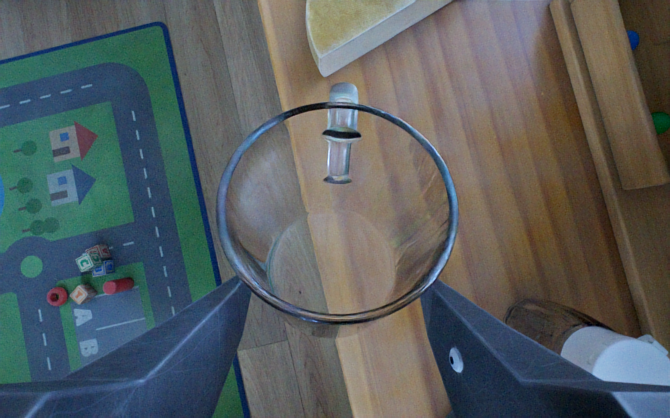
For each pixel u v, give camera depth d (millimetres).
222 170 1058
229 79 1073
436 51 271
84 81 1084
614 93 235
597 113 252
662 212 247
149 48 1083
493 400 79
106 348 1037
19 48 1103
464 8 272
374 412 258
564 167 263
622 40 221
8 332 1050
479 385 85
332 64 259
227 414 1014
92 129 1075
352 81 272
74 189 1067
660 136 250
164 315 1036
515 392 71
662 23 251
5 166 1078
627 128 231
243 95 1069
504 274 260
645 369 159
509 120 266
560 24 262
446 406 257
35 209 1067
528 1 271
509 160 265
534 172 264
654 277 245
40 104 1085
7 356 1046
